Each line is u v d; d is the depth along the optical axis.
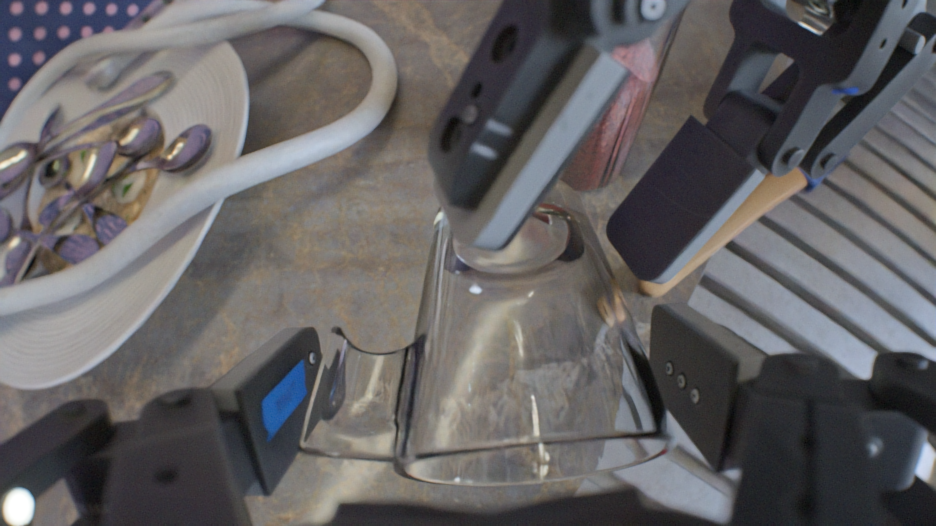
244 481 0.067
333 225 0.274
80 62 0.309
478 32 0.328
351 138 0.260
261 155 0.229
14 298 0.205
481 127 0.061
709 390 0.071
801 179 0.252
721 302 0.239
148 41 0.266
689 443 0.213
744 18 0.080
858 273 0.235
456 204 0.070
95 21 0.361
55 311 0.231
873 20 0.055
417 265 0.260
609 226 0.113
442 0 0.348
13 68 0.309
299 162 0.241
